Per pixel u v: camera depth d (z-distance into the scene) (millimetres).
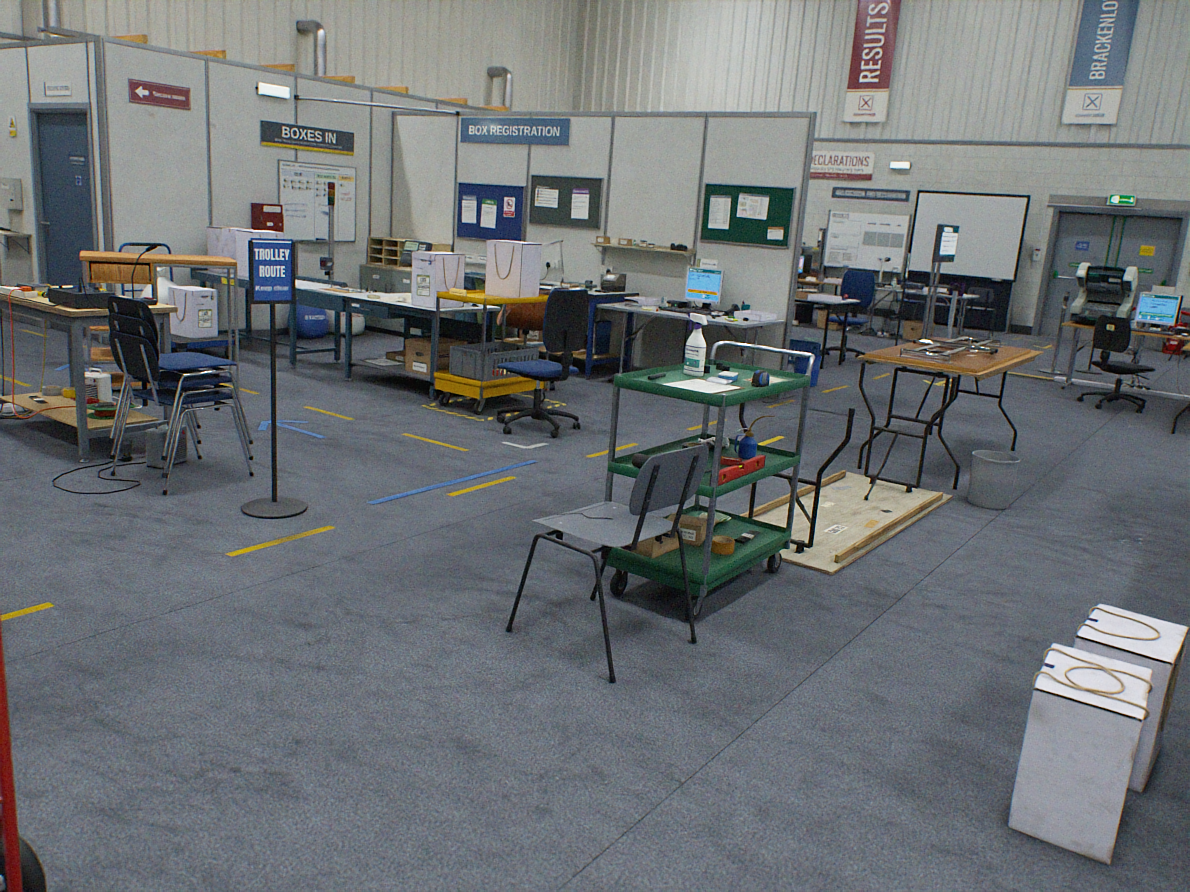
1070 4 15467
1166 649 2795
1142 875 2437
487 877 2256
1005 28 16072
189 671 3103
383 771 2641
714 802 2611
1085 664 2655
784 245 8425
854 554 4635
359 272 11065
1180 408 9848
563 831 2443
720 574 3750
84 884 2140
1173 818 2693
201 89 9097
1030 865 2444
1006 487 5623
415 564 4149
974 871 2405
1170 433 8442
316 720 2871
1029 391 10239
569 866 2314
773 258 8524
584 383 8780
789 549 4638
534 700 3080
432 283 7402
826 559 4536
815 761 2847
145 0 13411
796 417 7936
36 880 1962
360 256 11032
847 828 2540
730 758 2830
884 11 17123
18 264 9782
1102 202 15588
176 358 4981
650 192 9159
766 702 3177
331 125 10363
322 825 2398
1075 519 5569
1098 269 10234
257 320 10087
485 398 7165
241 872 2213
